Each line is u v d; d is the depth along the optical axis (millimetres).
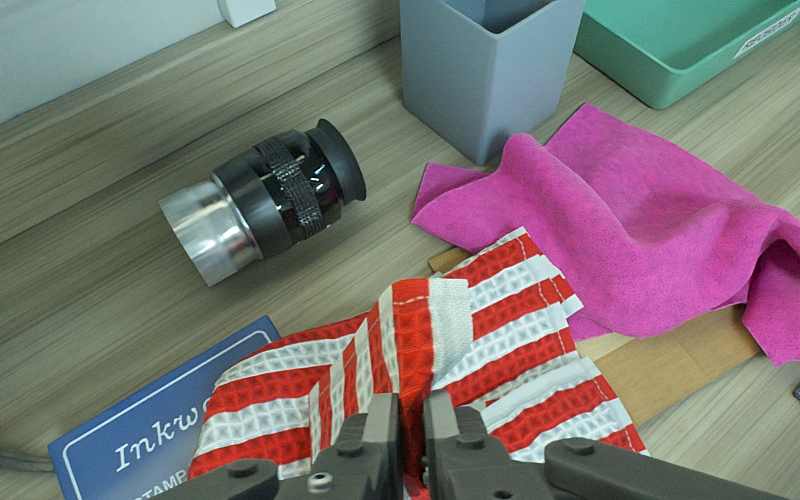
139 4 300
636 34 407
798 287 278
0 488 252
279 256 316
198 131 359
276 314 297
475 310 277
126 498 232
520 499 69
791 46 404
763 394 268
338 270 310
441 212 310
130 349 287
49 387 277
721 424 261
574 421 247
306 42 365
